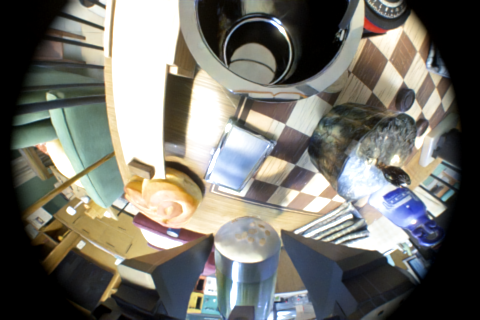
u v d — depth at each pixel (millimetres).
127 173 181
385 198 148
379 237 541
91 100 268
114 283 905
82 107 328
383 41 65
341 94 101
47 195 166
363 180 83
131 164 106
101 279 905
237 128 119
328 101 107
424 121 88
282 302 1266
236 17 69
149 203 133
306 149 138
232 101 115
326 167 101
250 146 129
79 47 522
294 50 83
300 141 133
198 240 86
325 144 102
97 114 412
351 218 175
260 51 89
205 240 91
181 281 53
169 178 138
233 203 197
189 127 132
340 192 91
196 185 171
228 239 95
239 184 159
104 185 555
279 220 223
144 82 73
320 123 116
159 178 136
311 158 136
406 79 77
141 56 63
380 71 81
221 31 71
